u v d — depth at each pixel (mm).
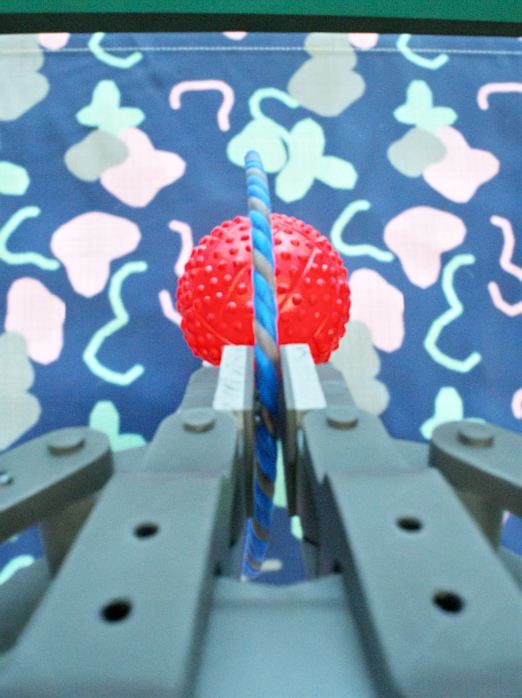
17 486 60
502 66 258
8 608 66
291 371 98
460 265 242
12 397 221
